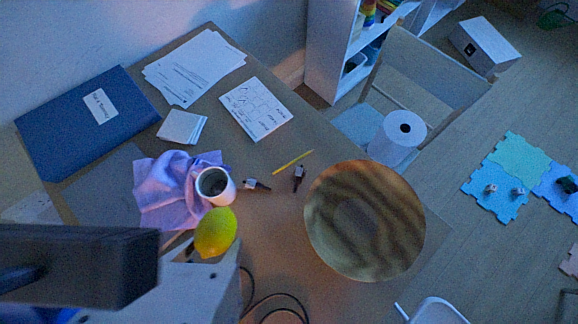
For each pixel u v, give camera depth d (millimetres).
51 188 647
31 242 101
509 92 1679
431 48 736
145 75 800
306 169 630
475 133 1550
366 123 1058
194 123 688
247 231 598
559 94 1669
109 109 692
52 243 100
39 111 692
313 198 564
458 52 1833
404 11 1427
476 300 1177
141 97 709
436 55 735
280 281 553
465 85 724
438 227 599
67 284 98
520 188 1350
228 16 964
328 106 1642
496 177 1419
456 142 1525
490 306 1166
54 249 100
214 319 185
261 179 653
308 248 581
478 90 706
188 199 576
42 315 110
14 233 108
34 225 126
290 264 567
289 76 1557
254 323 521
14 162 787
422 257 571
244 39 1103
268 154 682
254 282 549
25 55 629
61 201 632
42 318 110
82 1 634
